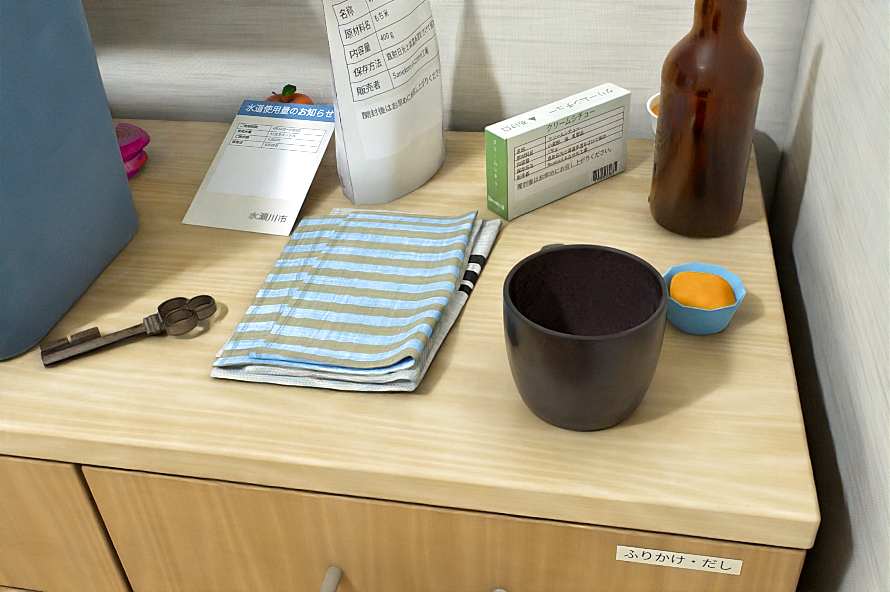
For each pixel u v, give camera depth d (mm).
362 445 567
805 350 729
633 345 516
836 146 673
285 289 696
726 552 536
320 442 571
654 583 566
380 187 805
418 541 587
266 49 950
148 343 665
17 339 650
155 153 927
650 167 847
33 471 625
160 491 610
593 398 536
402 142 797
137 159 886
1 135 605
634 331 511
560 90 913
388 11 760
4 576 718
